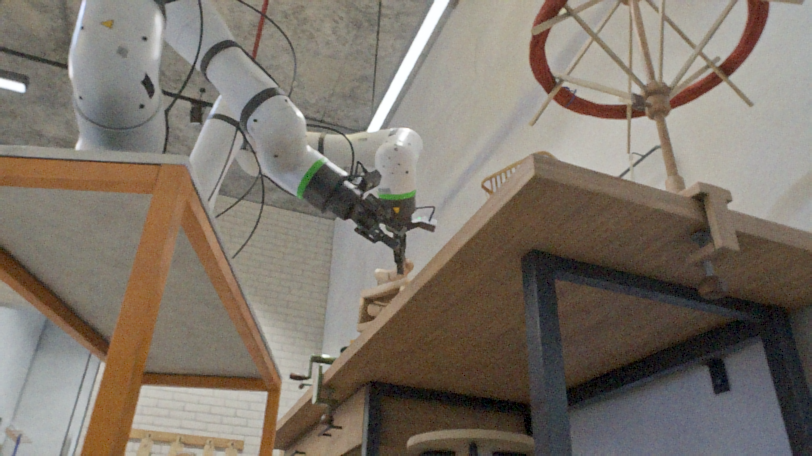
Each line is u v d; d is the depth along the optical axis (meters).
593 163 1.952
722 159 1.446
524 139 2.448
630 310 1.214
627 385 1.493
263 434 1.572
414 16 3.771
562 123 2.189
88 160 0.792
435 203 3.296
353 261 4.849
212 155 1.488
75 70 0.871
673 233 0.947
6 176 0.778
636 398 1.554
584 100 1.337
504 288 1.148
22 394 7.256
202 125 4.778
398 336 1.397
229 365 1.555
